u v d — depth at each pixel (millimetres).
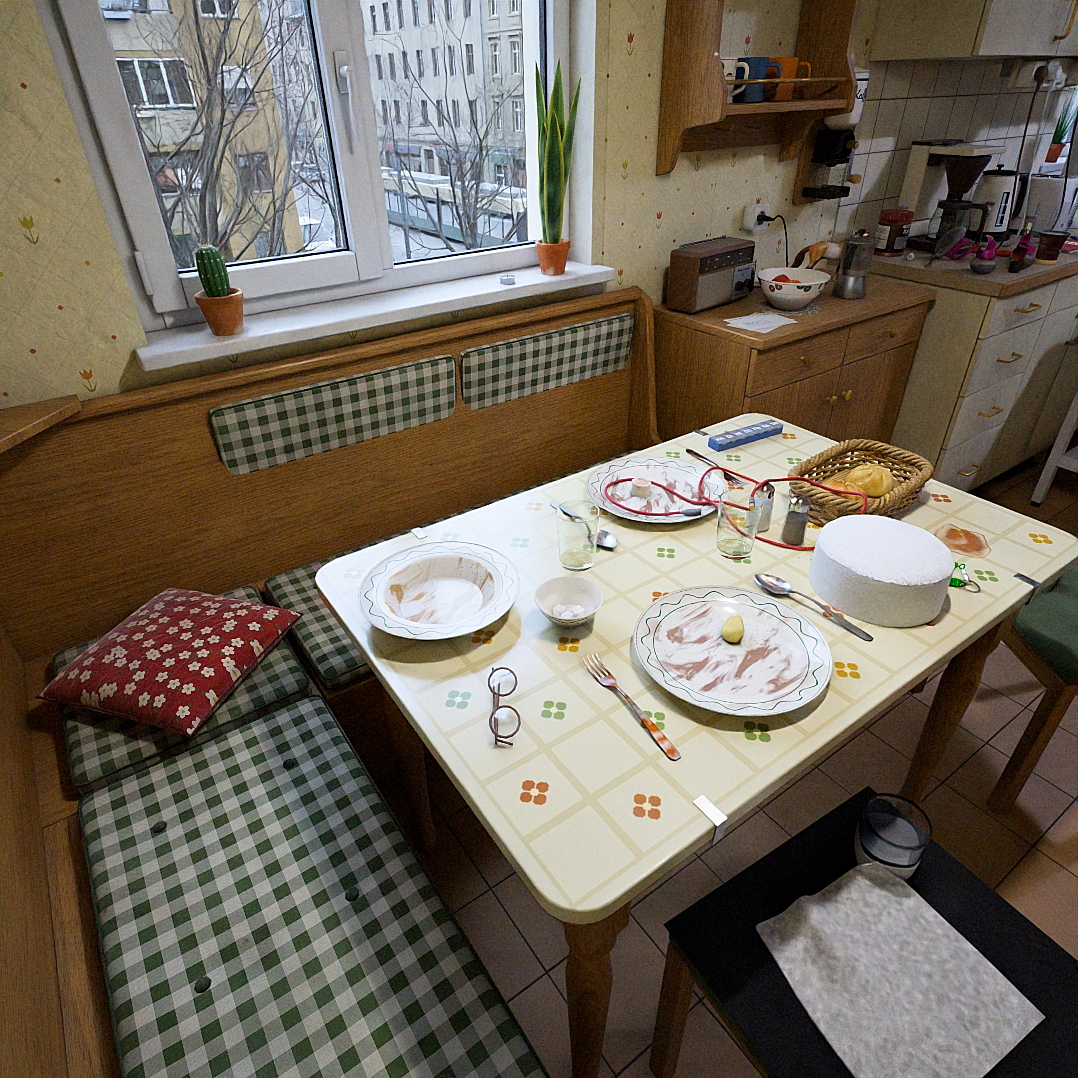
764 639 963
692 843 719
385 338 1607
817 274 1984
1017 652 1485
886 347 2120
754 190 2087
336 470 1672
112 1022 853
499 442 1921
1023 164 2880
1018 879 1449
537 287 1718
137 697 1206
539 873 692
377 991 874
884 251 2344
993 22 1866
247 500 1577
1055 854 1493
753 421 1598
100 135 1229
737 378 1849
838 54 1843
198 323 1470
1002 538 1174
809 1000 856
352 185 1502
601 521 1246
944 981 871
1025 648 1461
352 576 1121
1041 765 1686
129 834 1066
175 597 1422
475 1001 858
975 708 1842
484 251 1804
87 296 1260
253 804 1107
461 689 905
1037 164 2944
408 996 867
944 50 1949
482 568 1078
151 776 1151
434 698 893
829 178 2253
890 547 999
